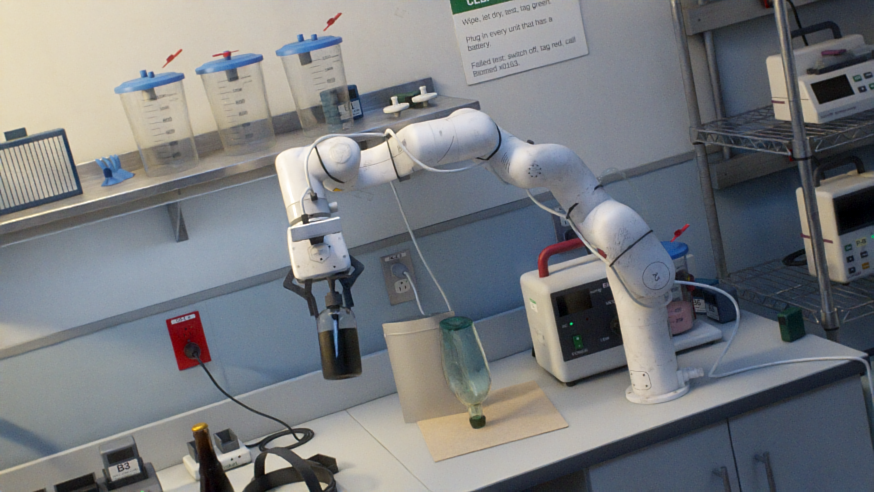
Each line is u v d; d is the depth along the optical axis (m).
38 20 2.815
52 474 2.905
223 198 2.988
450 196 3.161
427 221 3.151
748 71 3.371
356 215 3.093
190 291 2.993
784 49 2.841
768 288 3.477
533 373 3.065
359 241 3.104
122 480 2.711
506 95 3.171
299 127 3.009
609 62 3.245
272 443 2.989
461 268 3.194
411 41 3.078
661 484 2.683
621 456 2.646
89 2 2.842
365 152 2.652
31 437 2.927
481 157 2.710
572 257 3.285
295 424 3.065
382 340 3.155
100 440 2.935
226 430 2.953
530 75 3.184
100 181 2.852
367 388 3.109
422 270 3.163
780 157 3.389
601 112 3.257
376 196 3.102
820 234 2.929
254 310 3.045
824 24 3.089
